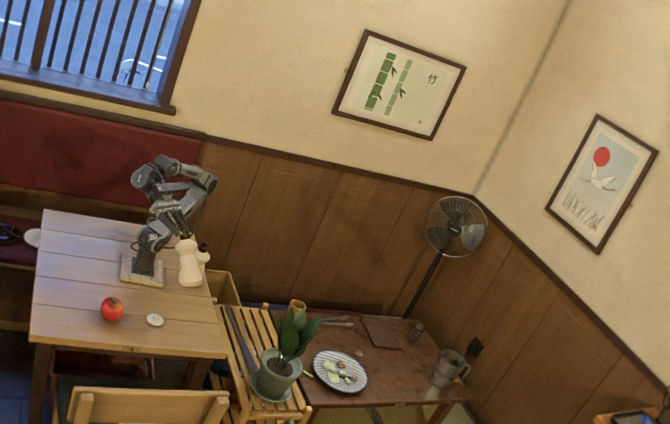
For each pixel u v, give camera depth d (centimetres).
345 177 304.4
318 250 323.9
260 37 251.1
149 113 252.3
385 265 346.8
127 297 183.7
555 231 281.4
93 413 138.7
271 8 245.8
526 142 308.7
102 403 137.2
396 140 302.8
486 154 328.1
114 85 249.4
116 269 194.2
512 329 295.4
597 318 248.5
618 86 258.1
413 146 308.4
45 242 191.1
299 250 319.5
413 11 267.7
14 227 230.6
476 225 314.6
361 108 284.6
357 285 347.8
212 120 264.1
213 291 305.0
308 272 329.9
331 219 315.7
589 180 265.6
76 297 173.7
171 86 248.4
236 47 249.9
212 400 149.8
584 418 244.2
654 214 231.9
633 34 252.6
